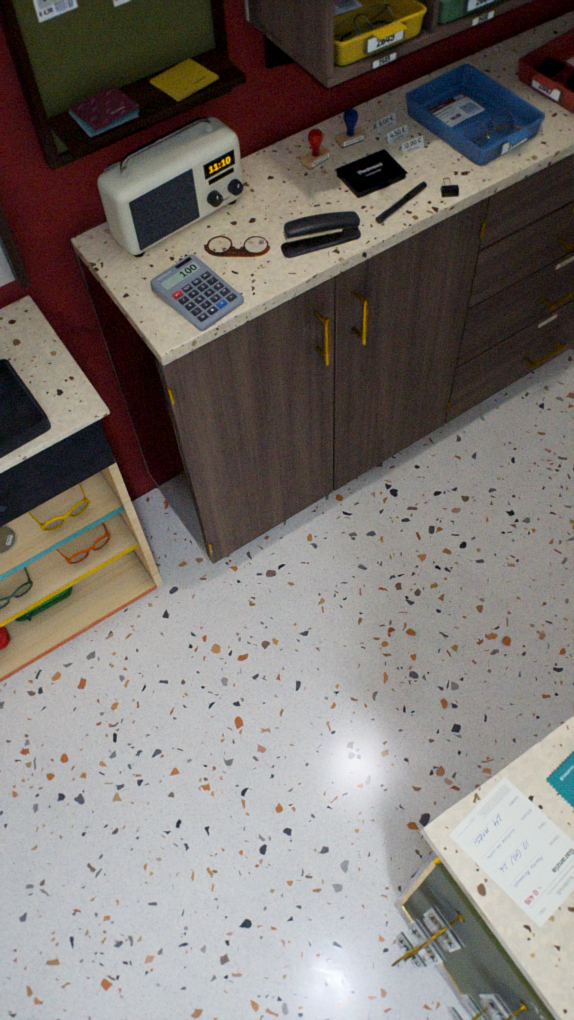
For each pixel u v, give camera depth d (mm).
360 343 1818
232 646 2176
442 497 2368
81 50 1327
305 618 2207
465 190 1638
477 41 1839
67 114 1383
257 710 2093
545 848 1058
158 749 2054
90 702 2116
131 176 1458
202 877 1909
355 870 1906
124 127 1362
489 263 1879
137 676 2145
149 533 2342
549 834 1066
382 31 1341
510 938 1009
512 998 1128
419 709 2081
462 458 2427
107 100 1375
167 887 1901
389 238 1587
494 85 1733
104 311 1686
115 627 2211
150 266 1565
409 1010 1765
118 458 2211
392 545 2301
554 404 2508
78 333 1808
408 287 1766
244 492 2002
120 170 1447
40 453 1516
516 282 2018
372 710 2084
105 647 2185
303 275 1541
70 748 2061
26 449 1473
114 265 1569
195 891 1895
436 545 2296
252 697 2110
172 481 2044
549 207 1849
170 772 2026
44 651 2091
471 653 2146
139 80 1421
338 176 1661
